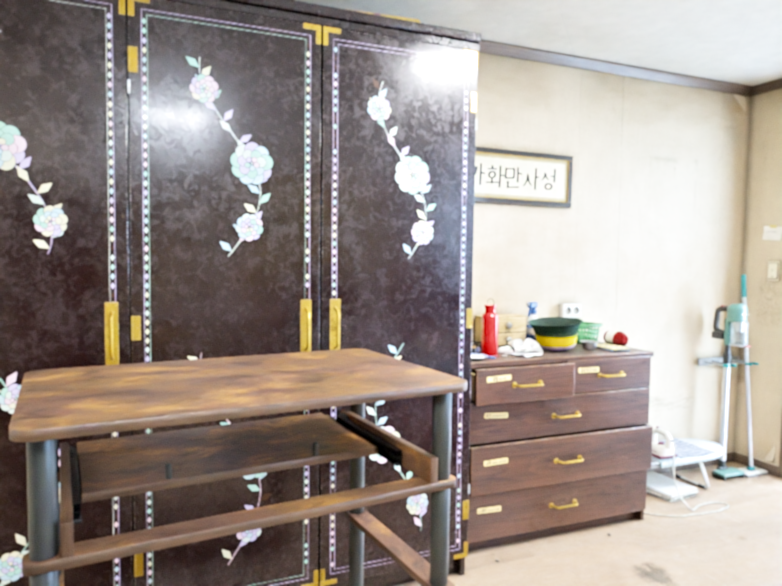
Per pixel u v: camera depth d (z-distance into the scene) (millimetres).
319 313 2064
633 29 2742
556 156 3111
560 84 3122
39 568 892
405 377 1263
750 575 2397
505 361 2533
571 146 3171
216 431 1495
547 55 3052
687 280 3541
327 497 1151
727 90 3559
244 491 2001
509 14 2592
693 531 2783
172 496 1914
